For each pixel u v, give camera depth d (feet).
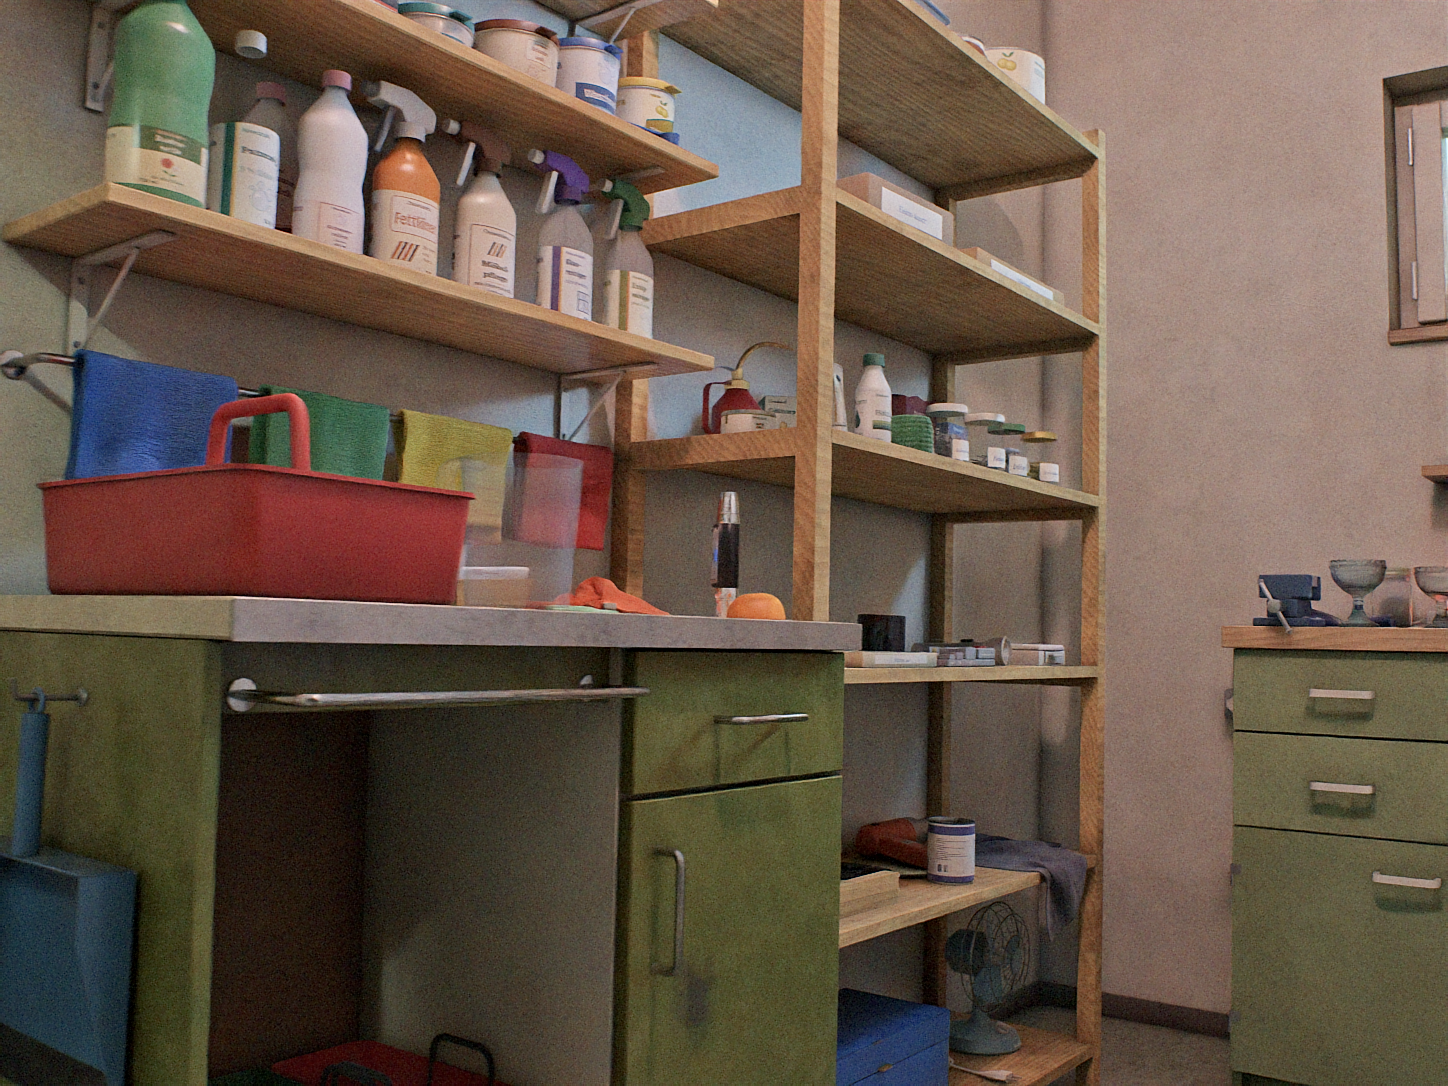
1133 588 9.860
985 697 9.478
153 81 3.948
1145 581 9.808
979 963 7.937
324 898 5.005
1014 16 10.191
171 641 3.318
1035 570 10.203
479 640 3.742
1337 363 9.079
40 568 4.215
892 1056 6.442
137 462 4.180
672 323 6.790
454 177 5.194
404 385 5.412
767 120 7.507
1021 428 7.834
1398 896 7.196
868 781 8.189
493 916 4.699
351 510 3.487
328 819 5.031
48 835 3.651
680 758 4.545
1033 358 10.275
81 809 3.545
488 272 5.198
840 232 6.313
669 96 5.922
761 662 4.933
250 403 3.862
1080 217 10.332
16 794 3.429
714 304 7.073
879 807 8.286
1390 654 7.318
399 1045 4.961
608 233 5.832
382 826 5.110
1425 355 8.734
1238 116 9.619
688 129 6.933
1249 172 9.542
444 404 5.578
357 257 4.402
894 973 8.387
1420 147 9.129
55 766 3.651
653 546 6.628
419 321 5.126
